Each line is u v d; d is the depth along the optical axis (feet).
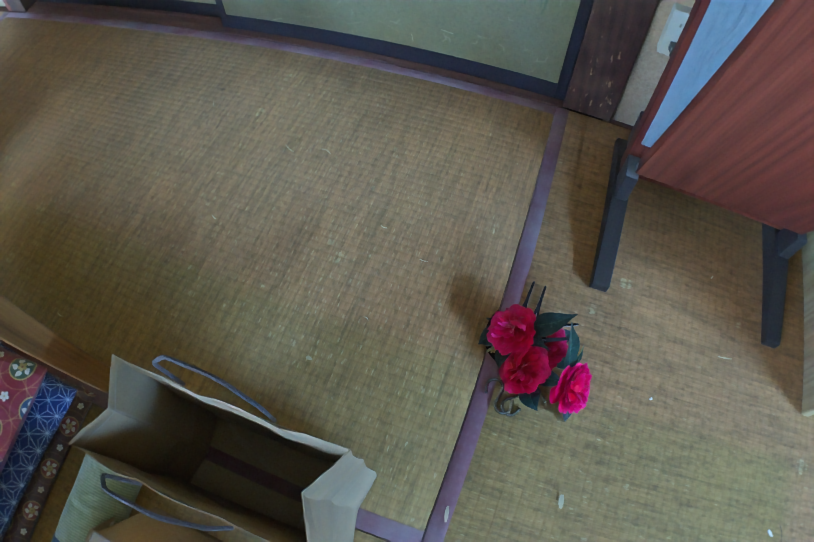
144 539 1.595
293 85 3.499
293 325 2.675
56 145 3.333
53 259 2.877
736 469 2.267
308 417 2.453
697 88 2.171
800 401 2.407
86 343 2.621
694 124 1.917
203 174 3.146
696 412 2.418
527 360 2.436
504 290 2.759
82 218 3.015
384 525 2.212
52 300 2.745
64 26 4.071
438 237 2.909
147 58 3.735
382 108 3.374
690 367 2.531
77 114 3.475
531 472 2.317
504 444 2.382
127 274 2.822
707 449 2.326
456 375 2.545
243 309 2.718
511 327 2.454
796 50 1.235
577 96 3.246
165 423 1.856
